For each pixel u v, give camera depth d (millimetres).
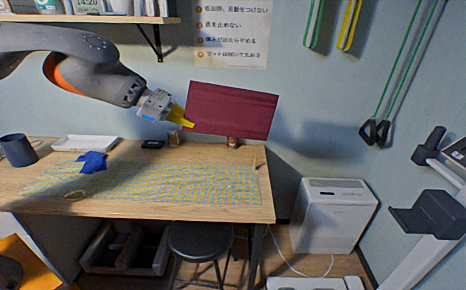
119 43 974
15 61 431
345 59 1001
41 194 838
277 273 1300
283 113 1150
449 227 597
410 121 1046
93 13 744
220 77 1053
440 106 888
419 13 896
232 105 607
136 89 535
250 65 1021
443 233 613
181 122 591
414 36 944
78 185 892
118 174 964
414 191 1000
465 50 791
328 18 913
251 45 974
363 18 911
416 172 995
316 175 1373
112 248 1315
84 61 457
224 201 847
